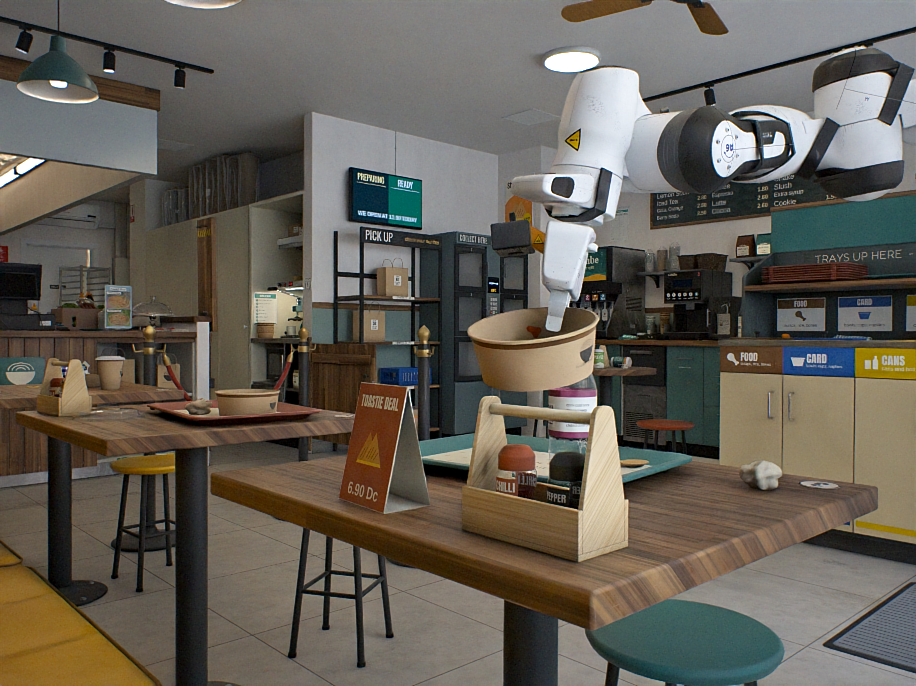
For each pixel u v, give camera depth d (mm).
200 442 1534
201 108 5832
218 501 4237
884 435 3139
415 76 5088
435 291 6496
